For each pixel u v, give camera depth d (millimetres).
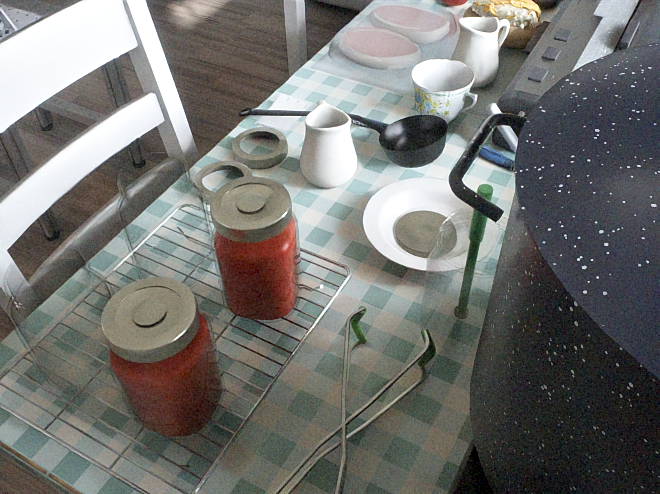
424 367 637
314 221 787
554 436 366
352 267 734
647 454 306
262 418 606
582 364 319
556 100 407
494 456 456
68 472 574
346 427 588
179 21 2724
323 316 687
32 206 842
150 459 581
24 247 1826
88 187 1999
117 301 515
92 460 562
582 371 321
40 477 589
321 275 727
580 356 319
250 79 2402
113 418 609
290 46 1570
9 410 598
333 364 646
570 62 865
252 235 573
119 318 506
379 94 973
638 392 291
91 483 566
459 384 627
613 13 955
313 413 609
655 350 278
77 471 574
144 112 964
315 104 958
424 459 575
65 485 567
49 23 806
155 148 2127
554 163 359
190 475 569
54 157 868
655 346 279
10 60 774
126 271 737
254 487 561
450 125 916
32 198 840
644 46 452
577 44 897
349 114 865
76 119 2057
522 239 361
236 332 675
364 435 592
